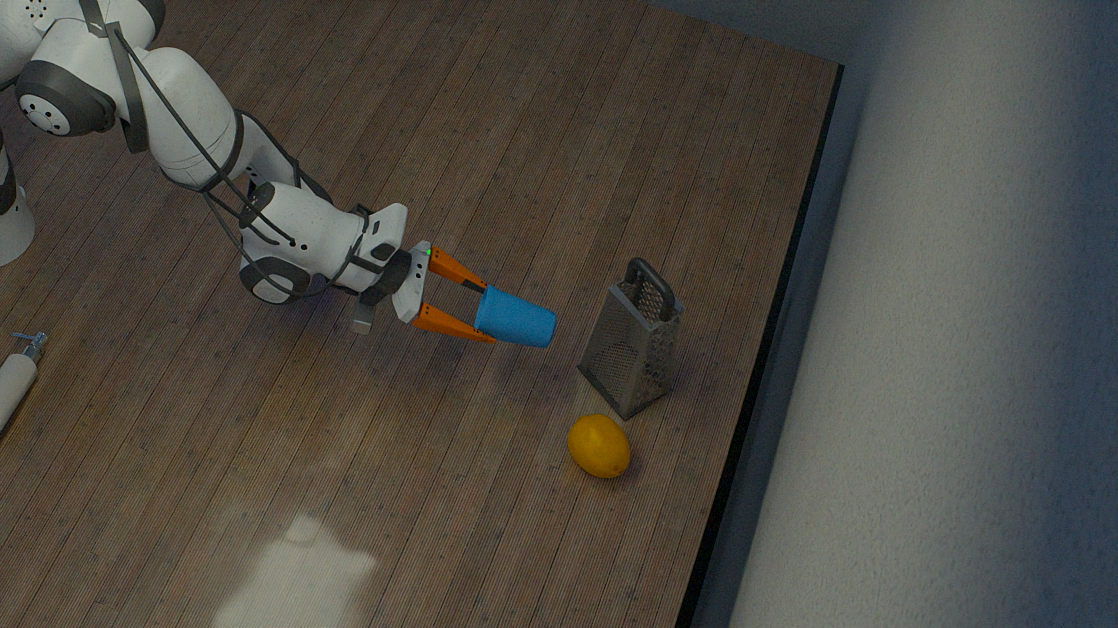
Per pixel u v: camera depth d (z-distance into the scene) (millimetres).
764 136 2305
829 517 1316
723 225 2172
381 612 1709
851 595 1056
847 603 1061
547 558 1784
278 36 2314
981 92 1211
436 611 1719
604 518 1830
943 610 754
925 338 1113
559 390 1946
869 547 1051
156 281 1974
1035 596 596
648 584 1778
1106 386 595
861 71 2913
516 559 1778
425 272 1793
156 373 1879
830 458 1453
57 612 1646
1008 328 827
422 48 2335
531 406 1924
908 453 1023
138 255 1998
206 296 1969
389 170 2157
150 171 2099
